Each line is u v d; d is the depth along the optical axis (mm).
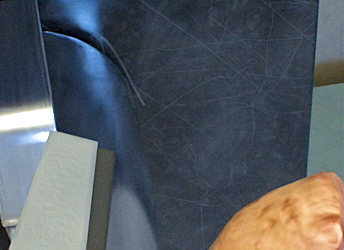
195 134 394
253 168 413
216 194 419
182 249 438
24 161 251
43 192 79
